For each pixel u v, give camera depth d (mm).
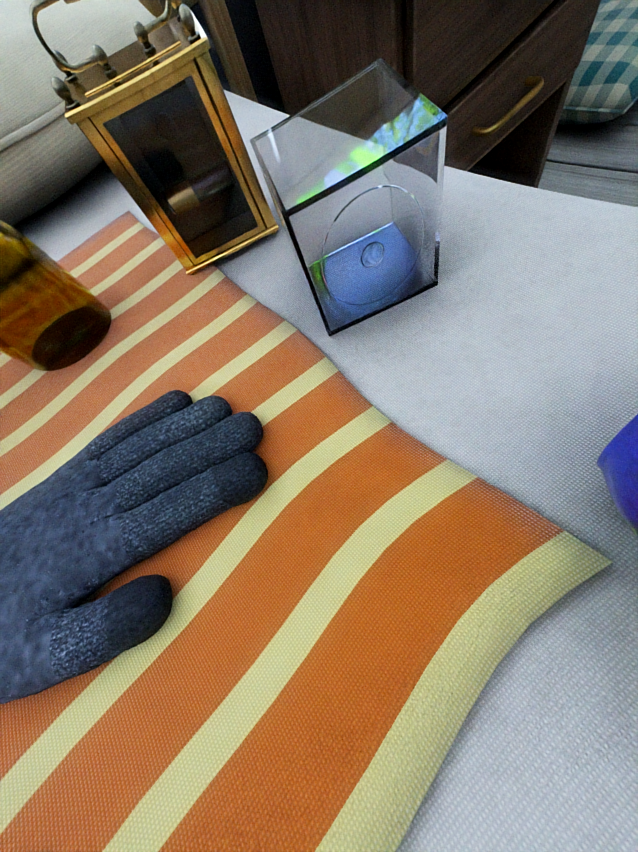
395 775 112
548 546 126
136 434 197
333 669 128
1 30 332
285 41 665
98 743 142
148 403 228
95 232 375
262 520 164
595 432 142
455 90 598
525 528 130
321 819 113
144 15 357
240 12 787
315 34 601
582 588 121
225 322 245
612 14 993
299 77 687
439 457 152
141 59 207
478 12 535
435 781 111
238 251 288
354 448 167
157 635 153
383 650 126
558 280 182
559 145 1057
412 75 528
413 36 499
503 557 128
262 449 184
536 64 650
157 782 130
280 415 191
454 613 124
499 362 169
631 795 102
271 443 184
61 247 378
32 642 151
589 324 165
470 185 238
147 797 129
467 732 114
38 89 346
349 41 556
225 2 767
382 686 121
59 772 142
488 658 117
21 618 157
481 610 123
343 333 211
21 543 176
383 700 120
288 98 750
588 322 166
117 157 220
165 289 287
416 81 533
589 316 167
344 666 127
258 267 270
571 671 113
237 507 171
